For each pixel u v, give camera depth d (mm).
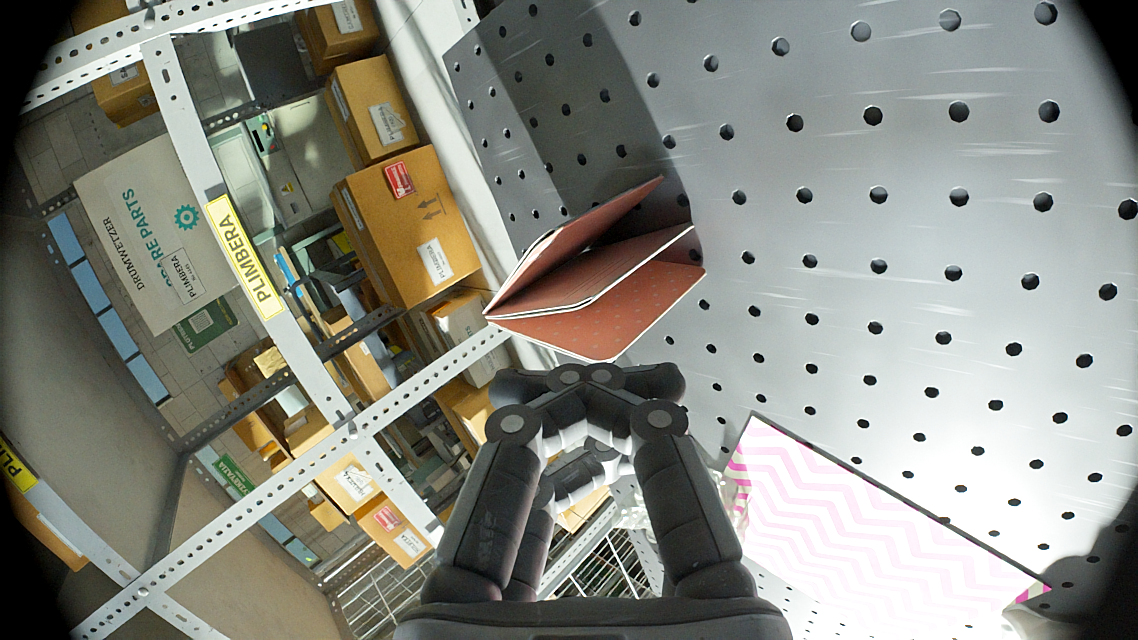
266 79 740
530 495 103
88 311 495
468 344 628
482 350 648
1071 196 124
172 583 330
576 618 66
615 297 340
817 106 211
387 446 3676
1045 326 161
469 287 1008
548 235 254
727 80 243
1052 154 123
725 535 82
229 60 2193
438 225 802
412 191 748
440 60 600
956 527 267
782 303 309
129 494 410
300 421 745
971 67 135
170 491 535
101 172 363
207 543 370
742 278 325
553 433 117
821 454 354
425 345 1263
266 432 2644
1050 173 128
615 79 302
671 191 329
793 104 222
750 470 442
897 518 313
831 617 482
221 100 2240
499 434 113
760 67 222
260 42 702
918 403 256
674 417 114
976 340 202
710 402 437
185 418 2389
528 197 468
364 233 737
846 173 221
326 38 608
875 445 303
